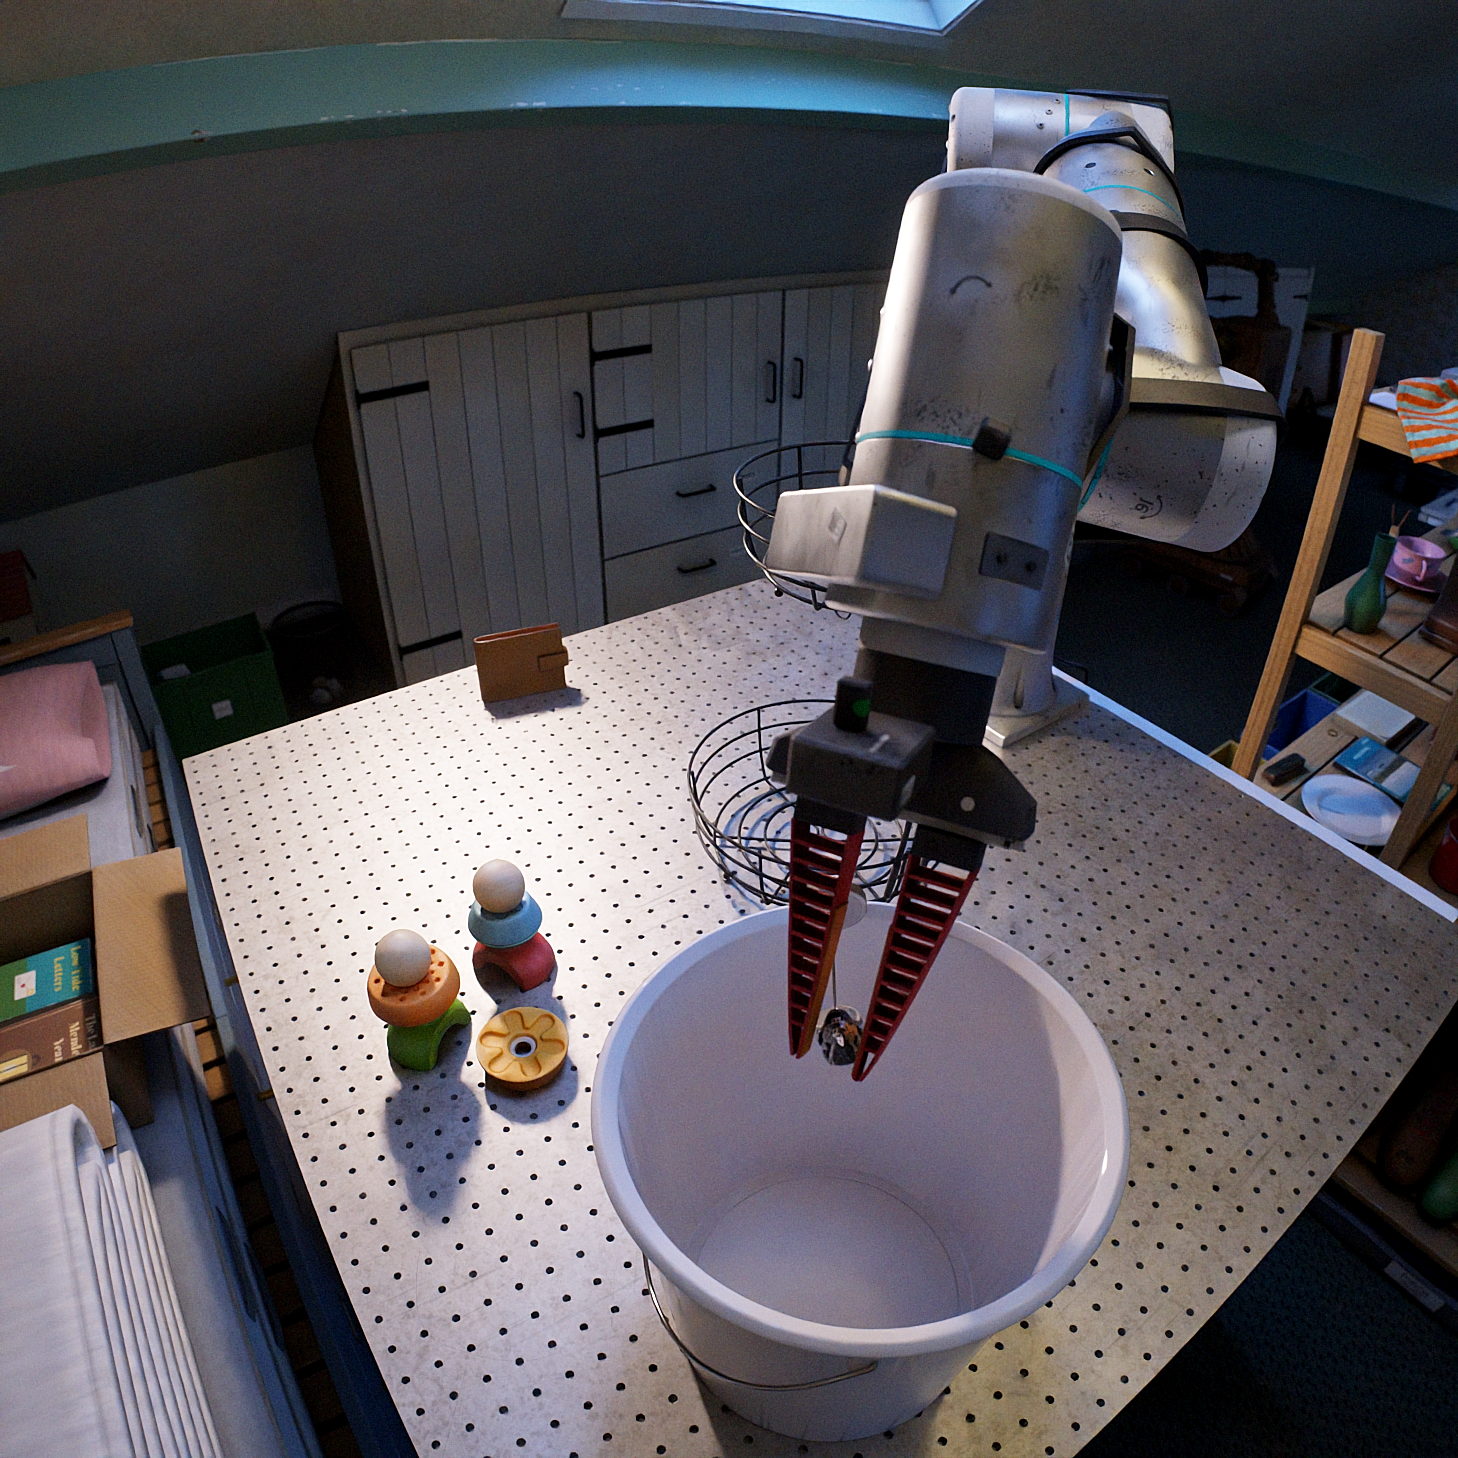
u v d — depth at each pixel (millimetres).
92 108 1041
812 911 429
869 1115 657
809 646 1381
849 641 1394
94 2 917
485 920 809
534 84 1366
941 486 354
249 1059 1374
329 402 2658
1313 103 2378
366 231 1829
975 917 924
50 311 1594
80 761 1487
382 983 742
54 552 2737
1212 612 3478
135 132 1071
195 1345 781
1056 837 1025
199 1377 743
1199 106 2289
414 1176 676
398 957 719
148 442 2495
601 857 999
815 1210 659
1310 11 1786
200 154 1154
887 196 2518
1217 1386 1217
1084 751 1163
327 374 2546
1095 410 372
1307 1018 793
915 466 360
